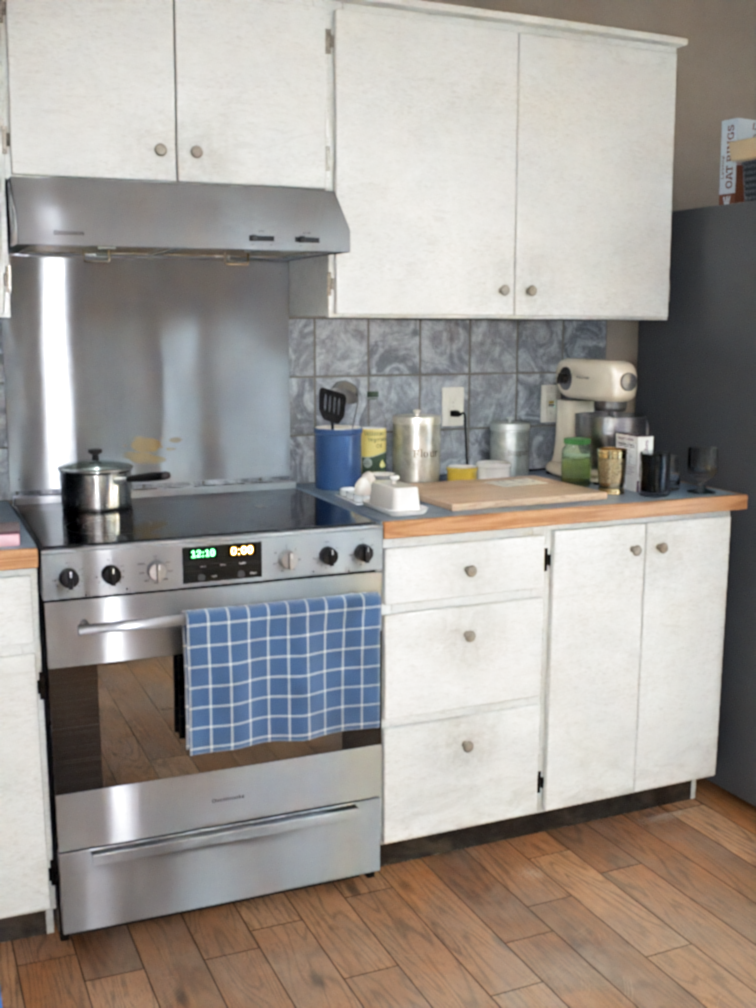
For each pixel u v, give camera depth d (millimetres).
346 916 2545
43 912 2444
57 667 2252
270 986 2268
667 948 2408
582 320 3401
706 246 3097
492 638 2704
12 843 2297
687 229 3167
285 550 2411
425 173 2776
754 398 2963
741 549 3047
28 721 2273
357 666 2456
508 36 2812
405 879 2718
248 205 2521
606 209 3008
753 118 3562
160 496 2872
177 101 2502
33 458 2792
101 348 2820
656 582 2885
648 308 3112
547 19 2833
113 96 2443
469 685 2697
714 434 3120
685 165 3481
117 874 2375
